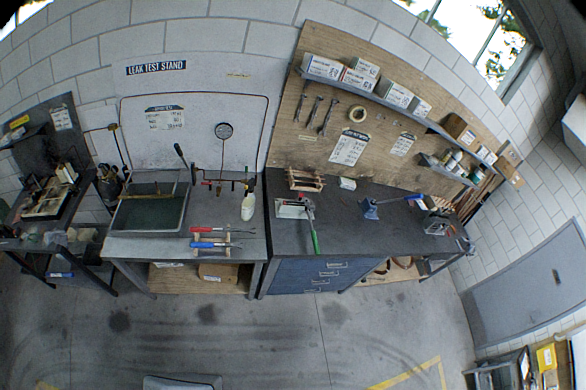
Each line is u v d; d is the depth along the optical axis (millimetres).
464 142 1032
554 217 1072
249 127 1043
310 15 548
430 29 539
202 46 599
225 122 982
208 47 612
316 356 1603
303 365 1534
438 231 1533
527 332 1299
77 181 804
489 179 1659
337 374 1553
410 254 1306
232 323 1569
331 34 629
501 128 1071
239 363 1411
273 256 1007
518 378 1008
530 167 1310
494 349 1716
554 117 726
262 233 1100
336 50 707
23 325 648
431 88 867
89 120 648
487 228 2058
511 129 1053
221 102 872
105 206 1185
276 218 1116
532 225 1387
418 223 1506
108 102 637
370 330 1861
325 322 1795
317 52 714
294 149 1242
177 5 366
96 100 586
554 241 1089
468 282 2339
